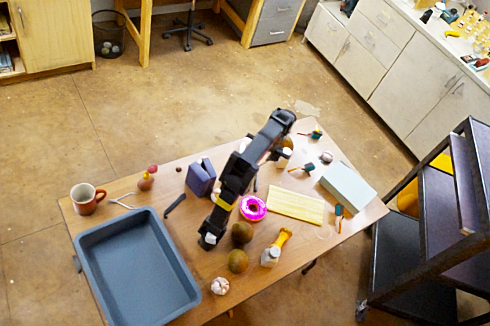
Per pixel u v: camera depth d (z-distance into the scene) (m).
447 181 1.909
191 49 3.042
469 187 1.484
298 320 1.928
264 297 1.957
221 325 1.812
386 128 3.091
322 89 3.184
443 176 1.924
